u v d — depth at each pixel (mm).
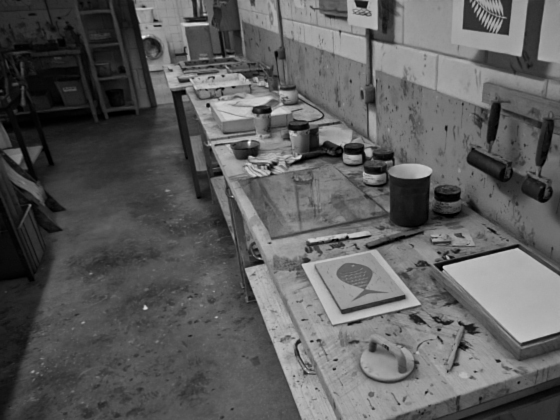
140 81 6707
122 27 6364
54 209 3794
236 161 2001
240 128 2370
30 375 2204
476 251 1287
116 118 6421
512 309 1014
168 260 3074
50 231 3480
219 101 2931
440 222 1444
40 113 6465
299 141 1972
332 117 2570
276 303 2254
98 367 2234
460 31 1283
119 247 3251
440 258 1262
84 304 2682
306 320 1055
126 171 4576
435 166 1686
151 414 1978
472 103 1419
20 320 2574
